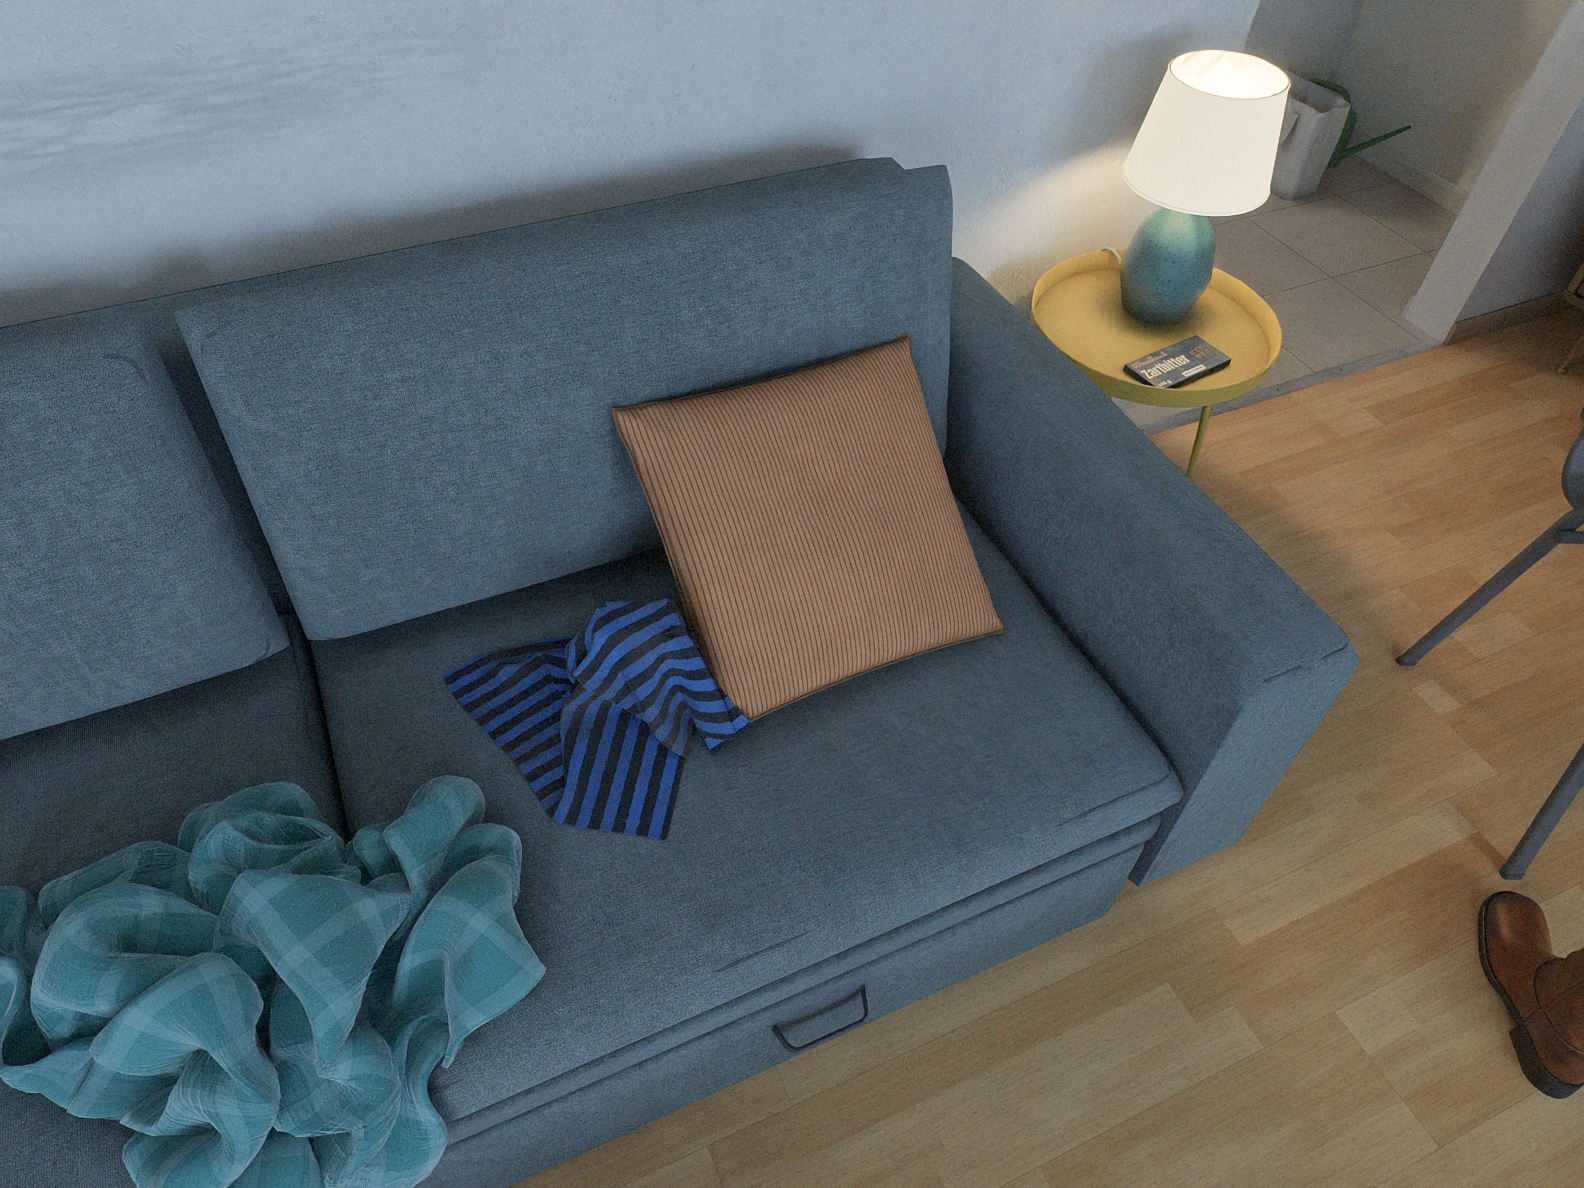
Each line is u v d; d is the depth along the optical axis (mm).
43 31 1062
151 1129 928
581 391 1225
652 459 1231
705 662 1242
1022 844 1204
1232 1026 1481
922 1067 1437
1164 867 1441
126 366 1057
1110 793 1240
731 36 1349
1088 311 1750
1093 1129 1389
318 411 1126
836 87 1457
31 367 1030
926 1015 1483
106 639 1161
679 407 1253
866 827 1183
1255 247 2863
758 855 1160
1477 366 2523
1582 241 2522
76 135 1134
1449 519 2171
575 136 1356
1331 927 1581
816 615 1241
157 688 1223
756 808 1198
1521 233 2393
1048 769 1246
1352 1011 1498
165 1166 912
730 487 1224
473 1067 1024
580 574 1421
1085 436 1374
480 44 1235
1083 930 1570
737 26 1343
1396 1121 1403
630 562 1436
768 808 1198
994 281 1831
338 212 1301
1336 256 2840
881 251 1307
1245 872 1638
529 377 1194
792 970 1155
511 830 1137
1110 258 1825
